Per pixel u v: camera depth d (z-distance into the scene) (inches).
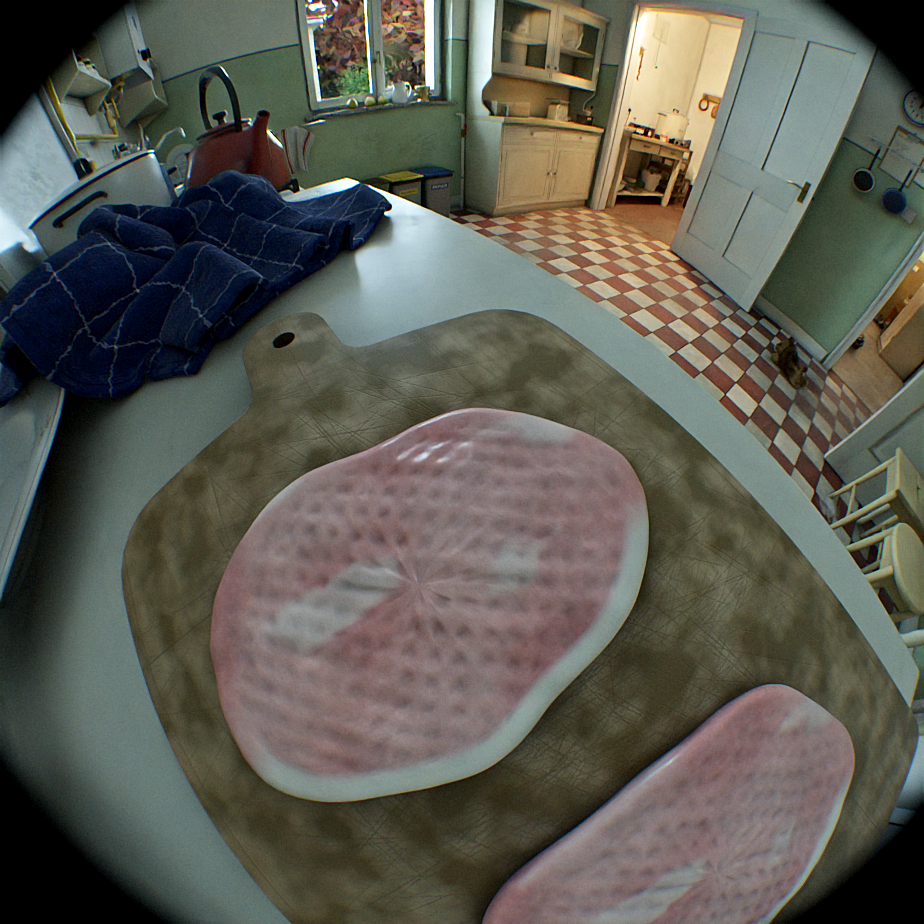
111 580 3.36
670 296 71.46
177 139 35.79
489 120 66.93
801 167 37.58
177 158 33.24
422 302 7.07
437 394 4.65
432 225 9.78
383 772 1.99
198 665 2.51
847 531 37.70
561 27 45.67
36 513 3.27
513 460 3.72
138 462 4.62
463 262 8.19
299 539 3.10
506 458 3.73
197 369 5.83
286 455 4.05
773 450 46.84
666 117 85.52
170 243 5.61
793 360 56.95
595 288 69.53
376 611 2.81
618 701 2.63
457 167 86.58
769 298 71.09
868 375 67.55
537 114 79.53
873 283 40.71
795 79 23.81
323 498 3.38
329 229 7.78
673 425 4.53
